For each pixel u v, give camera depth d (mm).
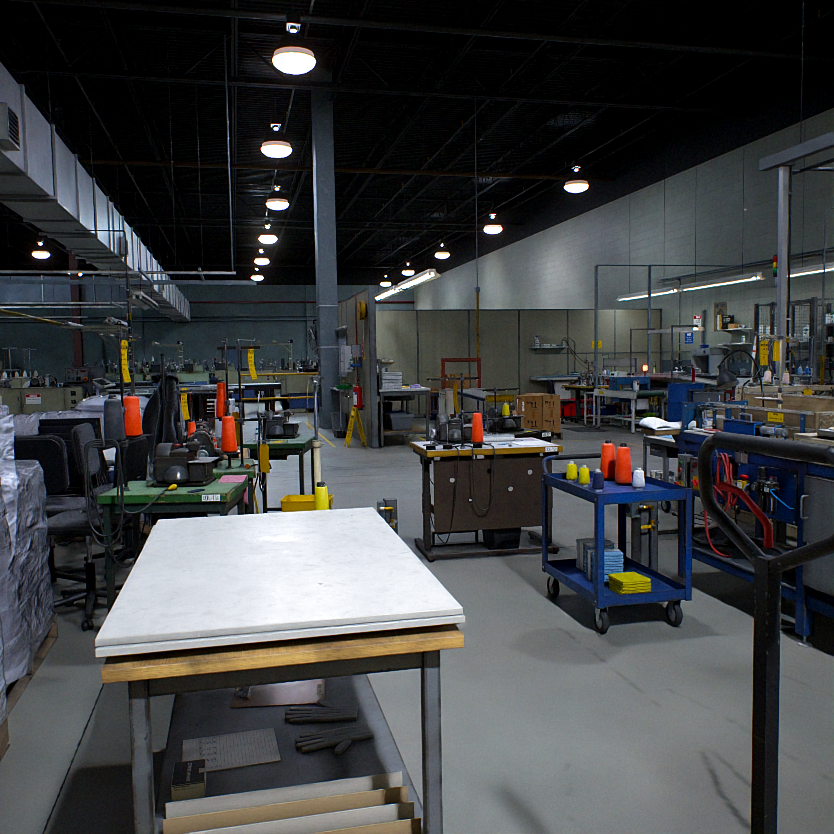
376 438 12229
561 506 7251
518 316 18584
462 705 3145
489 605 4403
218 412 4589
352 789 2140
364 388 12736
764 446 1430
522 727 2950
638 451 11240
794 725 2928
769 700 1456
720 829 2298
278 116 15034
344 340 14746
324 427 15733
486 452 5320
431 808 1868
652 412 14602
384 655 1827
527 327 18655
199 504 3740
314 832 1969
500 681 3371
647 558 4905
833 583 3471
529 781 2575
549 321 18765
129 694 1698
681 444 4655
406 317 18002
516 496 5450
